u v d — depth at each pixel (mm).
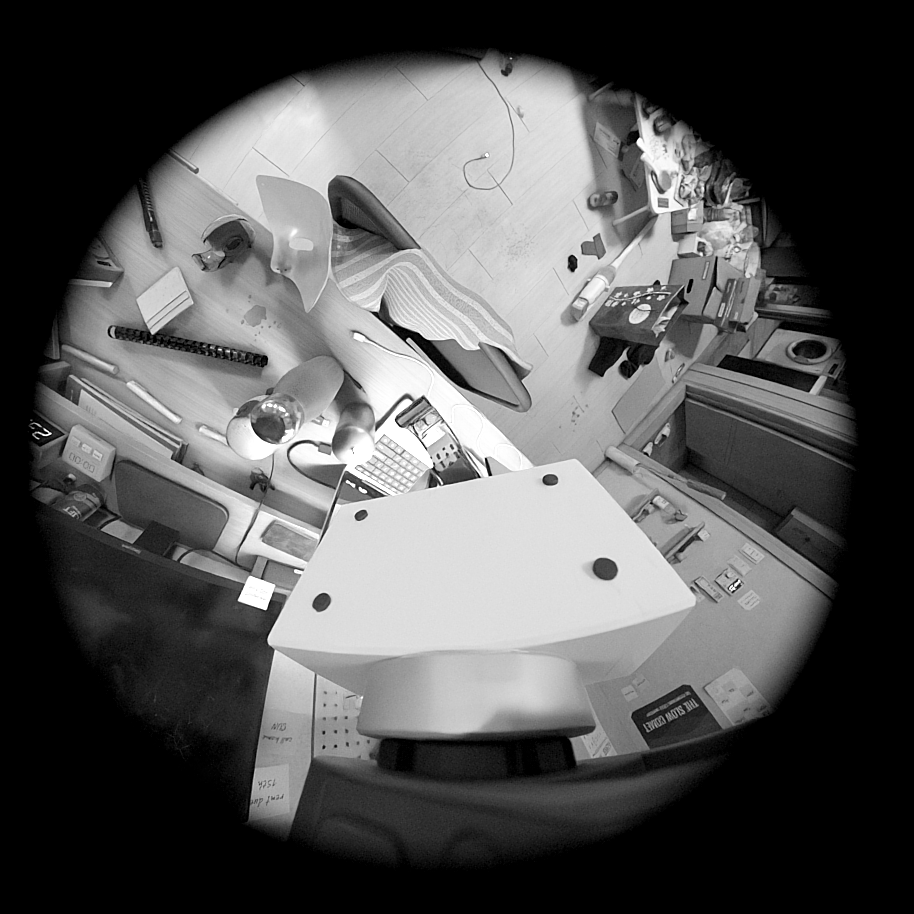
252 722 208
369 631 53
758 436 1206
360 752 325
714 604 932
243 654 262
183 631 226
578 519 66
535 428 1513
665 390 1681
